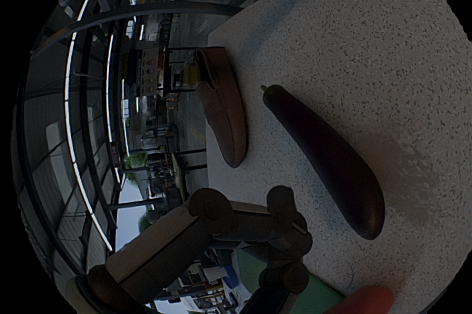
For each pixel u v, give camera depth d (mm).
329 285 203
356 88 159
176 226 50
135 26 8416
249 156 372
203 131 3858
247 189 399
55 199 1902
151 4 311
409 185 116
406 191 119
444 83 69
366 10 116
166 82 2746
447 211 70
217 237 65
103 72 6329
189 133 5211
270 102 221
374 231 108
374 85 140
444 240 63
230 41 382
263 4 256
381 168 144
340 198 143
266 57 279
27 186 681
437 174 87
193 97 4378
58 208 1945
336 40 164
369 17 117
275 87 224
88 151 4509
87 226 2089
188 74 2967
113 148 5720
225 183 512
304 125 183
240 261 506
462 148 59
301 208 256
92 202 4464
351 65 157
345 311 104
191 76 3030
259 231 71
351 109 170
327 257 211
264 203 345
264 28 269
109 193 7052
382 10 99
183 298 4647
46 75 1405
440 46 58
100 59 5534
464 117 54
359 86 155
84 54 3391
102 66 6399
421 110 99
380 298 101
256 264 410
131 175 26241
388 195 138
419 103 100
